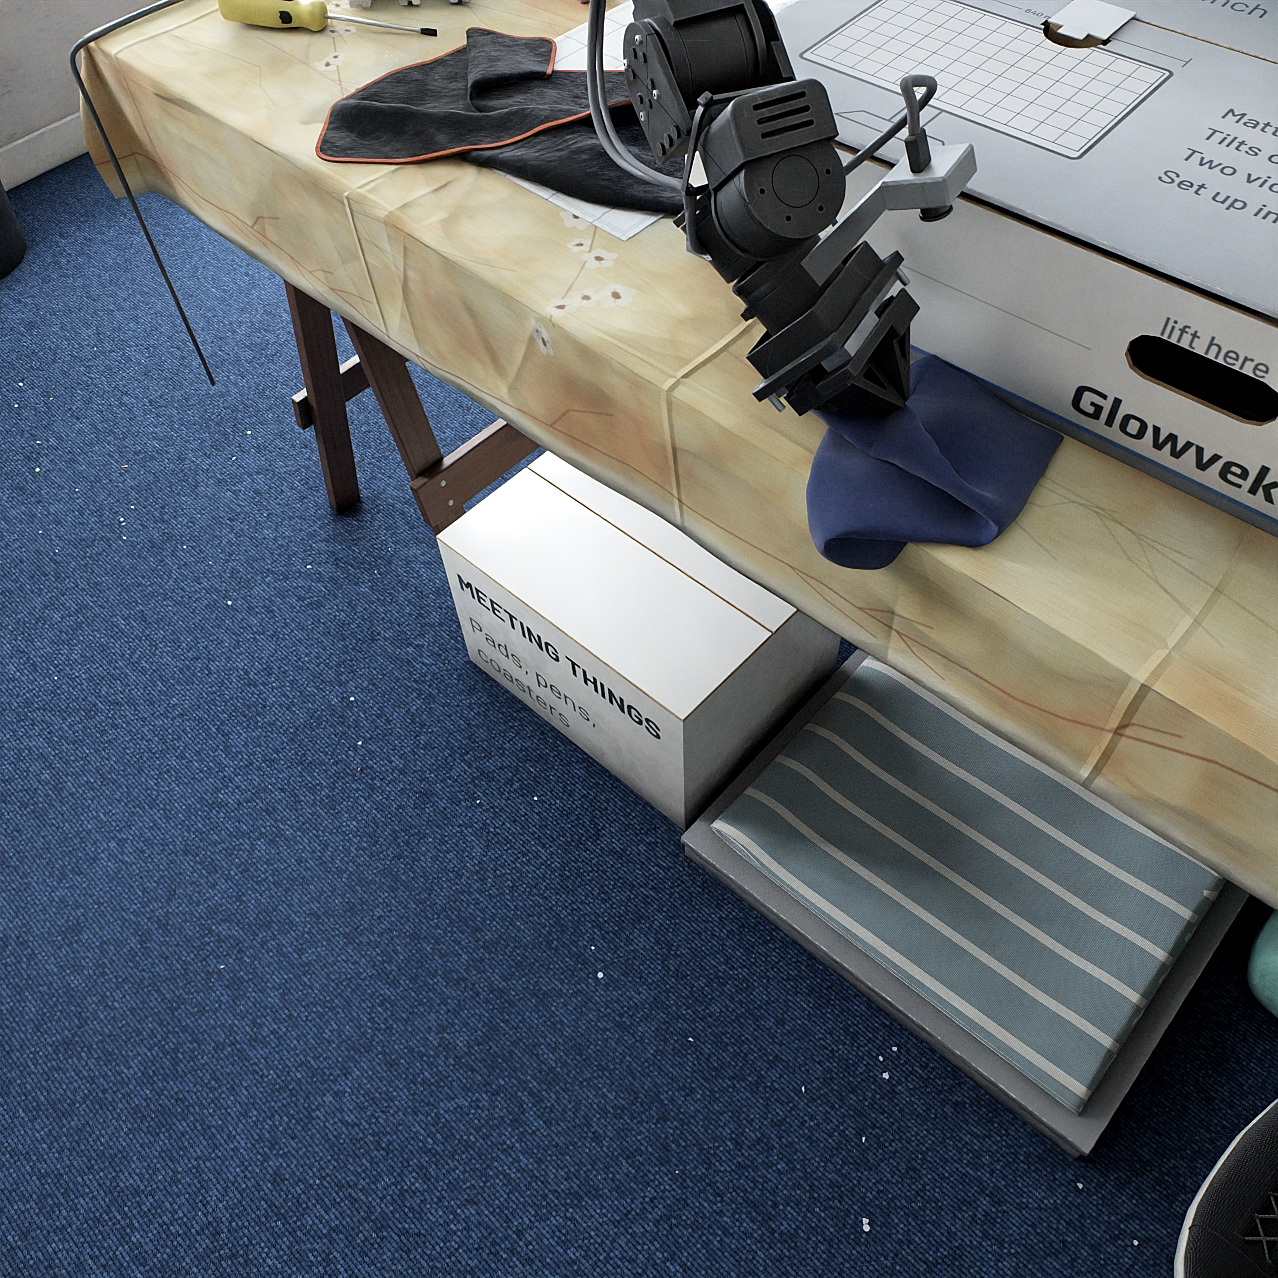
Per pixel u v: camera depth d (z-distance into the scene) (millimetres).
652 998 1277
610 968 1300
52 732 1521
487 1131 1202
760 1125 1194
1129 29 759
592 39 686
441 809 1429
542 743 1479
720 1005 1270
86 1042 1275
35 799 1462
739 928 1321
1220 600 646
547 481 1406
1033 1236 1123
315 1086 1236
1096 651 628
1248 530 676
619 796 1429
